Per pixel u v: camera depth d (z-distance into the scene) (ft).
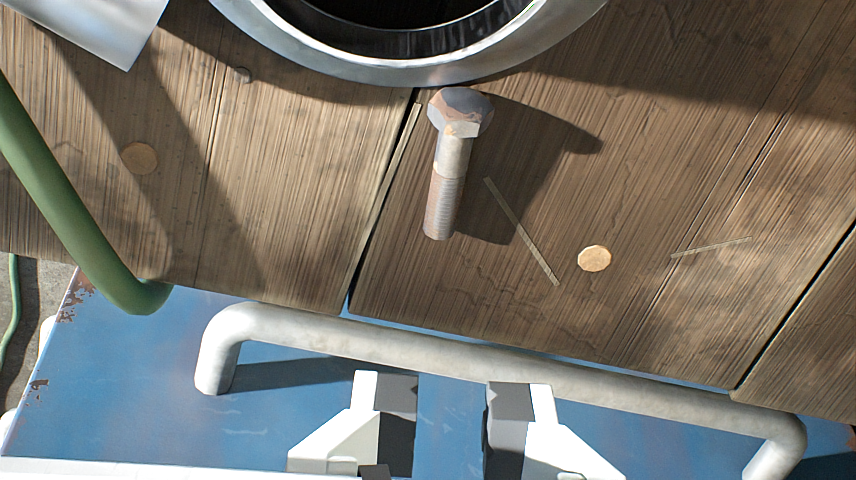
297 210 1.165
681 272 1.228
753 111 1.082
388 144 1.107
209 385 1.500
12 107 1.001
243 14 0.998
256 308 1.436
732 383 1.354
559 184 1.142
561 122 1.089
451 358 1.478
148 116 1.083
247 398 1.527
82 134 1.097
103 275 1.133
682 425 1.755
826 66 1.049
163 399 1.482
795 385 1.358
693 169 1.130
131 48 0.907
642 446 1.686
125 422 1.432
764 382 1.354
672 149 1.112
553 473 0.662
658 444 1.700
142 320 1.594
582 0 0.990
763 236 1.192
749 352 1.316
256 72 1.049
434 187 1.103
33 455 1.351
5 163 1.121
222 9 0.994
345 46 0.659
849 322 1.284
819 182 1.143
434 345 1.479
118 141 1.103
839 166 1.129
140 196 1.151
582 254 1.206
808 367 1.336
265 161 1.121
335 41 0.660
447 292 1.246
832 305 1.265
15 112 1.004
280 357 1.613
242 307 1.437
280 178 1.136
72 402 1.434
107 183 1.139
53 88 1.061
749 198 1.156
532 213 1.168
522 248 1.202
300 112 1.080
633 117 1.086
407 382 0.714
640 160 1.122
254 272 1.225
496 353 1.500
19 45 1.029
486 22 0.664
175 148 1.109
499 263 1.217
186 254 1.206
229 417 1.489
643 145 1.109
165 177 1.134
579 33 1.021
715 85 1.061
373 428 0.678
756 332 1.293
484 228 1.182
